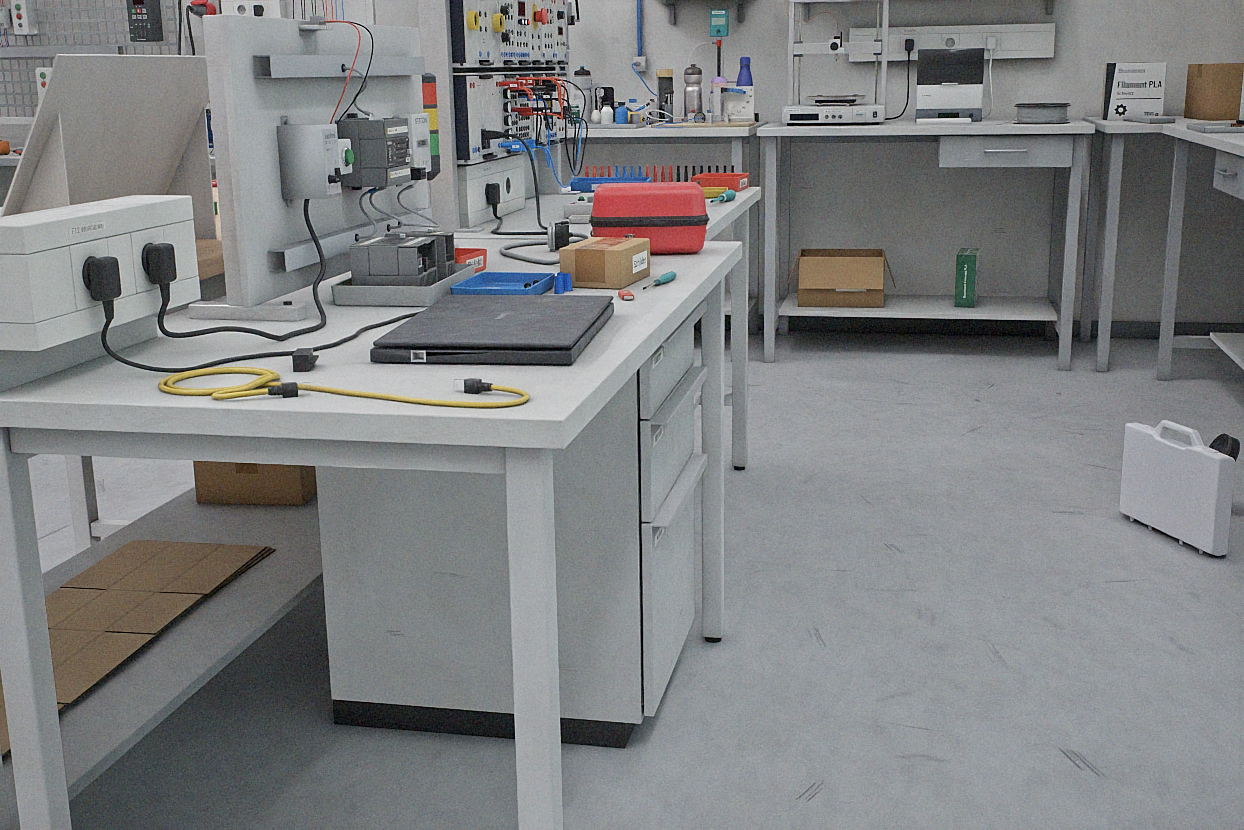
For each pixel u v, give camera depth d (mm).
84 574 2583
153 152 2213
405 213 2396
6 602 1551
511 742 2401
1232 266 5649
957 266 5496
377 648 2419
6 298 1438
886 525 3495
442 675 2406
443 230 2907
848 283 5513
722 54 5724
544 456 1387
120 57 1979
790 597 3033
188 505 3019
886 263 5926
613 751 2364
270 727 2472
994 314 5366
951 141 5080
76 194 2061
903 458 4085
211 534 2827
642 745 2383
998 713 2480
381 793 2240
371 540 2372
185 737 2441
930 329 5942
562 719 2383
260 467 2995
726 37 5841
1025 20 5589
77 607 2424
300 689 2622
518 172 3310
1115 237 5057
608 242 2187
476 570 2345
